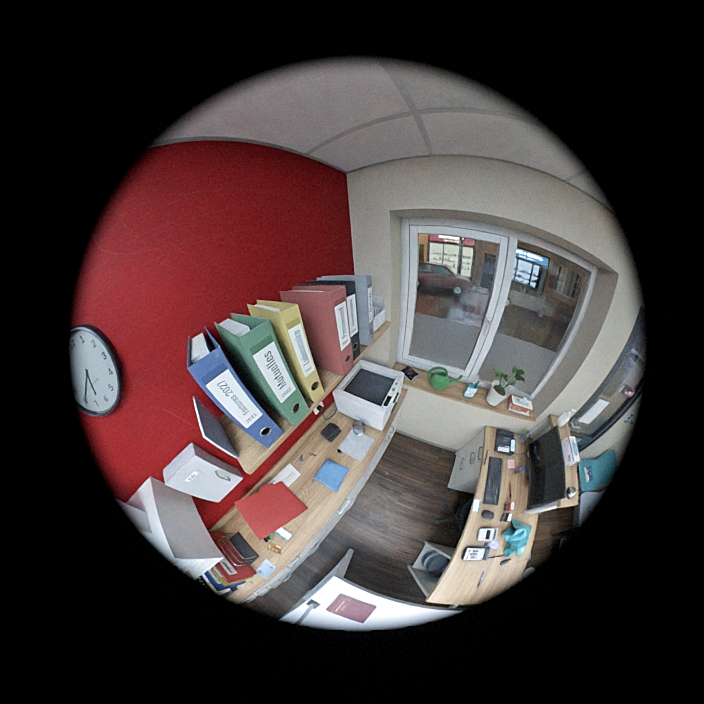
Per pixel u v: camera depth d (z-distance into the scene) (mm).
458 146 203
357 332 610
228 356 416
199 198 161
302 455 787
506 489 436
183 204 131
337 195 587
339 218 667
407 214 670
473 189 342
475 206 388
